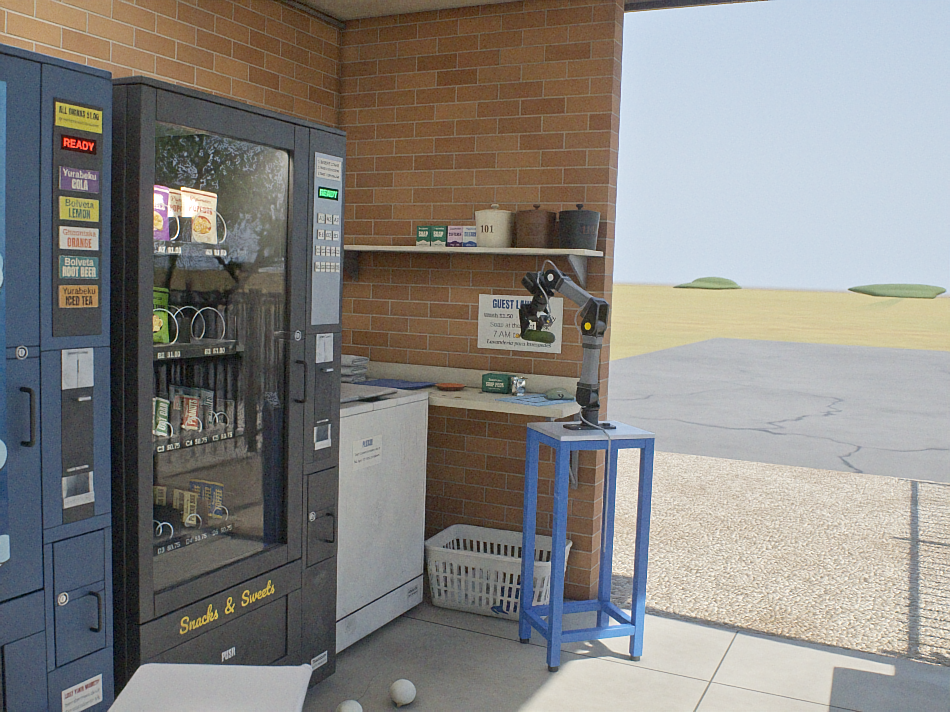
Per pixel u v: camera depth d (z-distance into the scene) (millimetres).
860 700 3072
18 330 1945
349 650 3385
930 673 3300
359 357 4192
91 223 2098
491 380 3967
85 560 2147
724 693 3113
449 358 4204
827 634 3673
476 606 3800
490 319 4096
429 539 3927
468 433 4185
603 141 3821
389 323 4333
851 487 6471
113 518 2283
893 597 4137
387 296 4329
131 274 2203
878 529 5335
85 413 2124
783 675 3269
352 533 3318
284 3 3955
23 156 1924
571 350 3942
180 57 3428
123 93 2180
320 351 2888
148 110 2180
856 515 5660
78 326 2085
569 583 4012
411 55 4193
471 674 3214
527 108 3960
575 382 3926
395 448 3557
